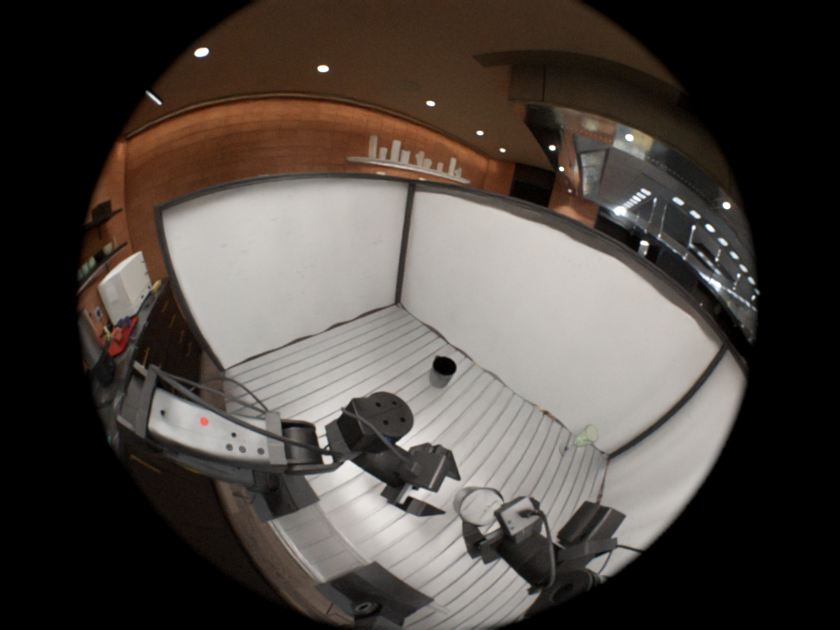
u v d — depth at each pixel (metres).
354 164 1.867
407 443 0.455
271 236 0.462
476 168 3.274
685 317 0.153
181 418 0.065
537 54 0.289
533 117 0.702
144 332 0.332
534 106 0.575
